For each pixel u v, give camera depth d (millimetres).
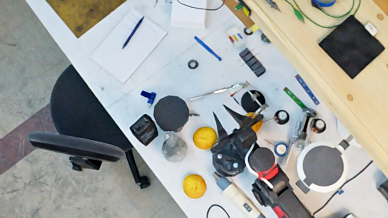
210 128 1740
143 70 1823
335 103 1368
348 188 1704
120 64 1824
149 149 1754
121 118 1783
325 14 1430
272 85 1798
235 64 1820
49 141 1809
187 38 1848
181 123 1709
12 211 2618
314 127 1748
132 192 2628
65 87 2223
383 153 1331
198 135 1728
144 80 1814
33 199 2631
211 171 1730
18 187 2648
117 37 1849
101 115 2188
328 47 1393
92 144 1810
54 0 1897
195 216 1695
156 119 1714
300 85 1795
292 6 1431
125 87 1810
